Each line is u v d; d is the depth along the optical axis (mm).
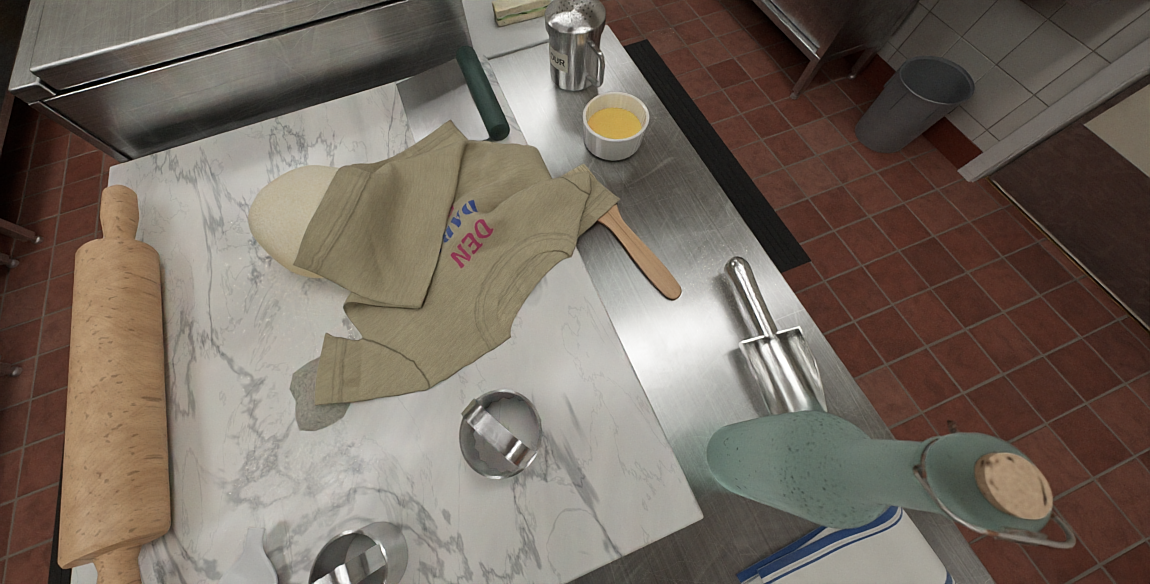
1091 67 1138
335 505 328
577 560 307
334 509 327
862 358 1259
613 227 445
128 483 299
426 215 428
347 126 498
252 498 333
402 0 477
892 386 1222
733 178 1546
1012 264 1367
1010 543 1052
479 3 643
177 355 385
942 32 1430
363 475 337
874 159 1566
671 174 481
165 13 435
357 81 540
